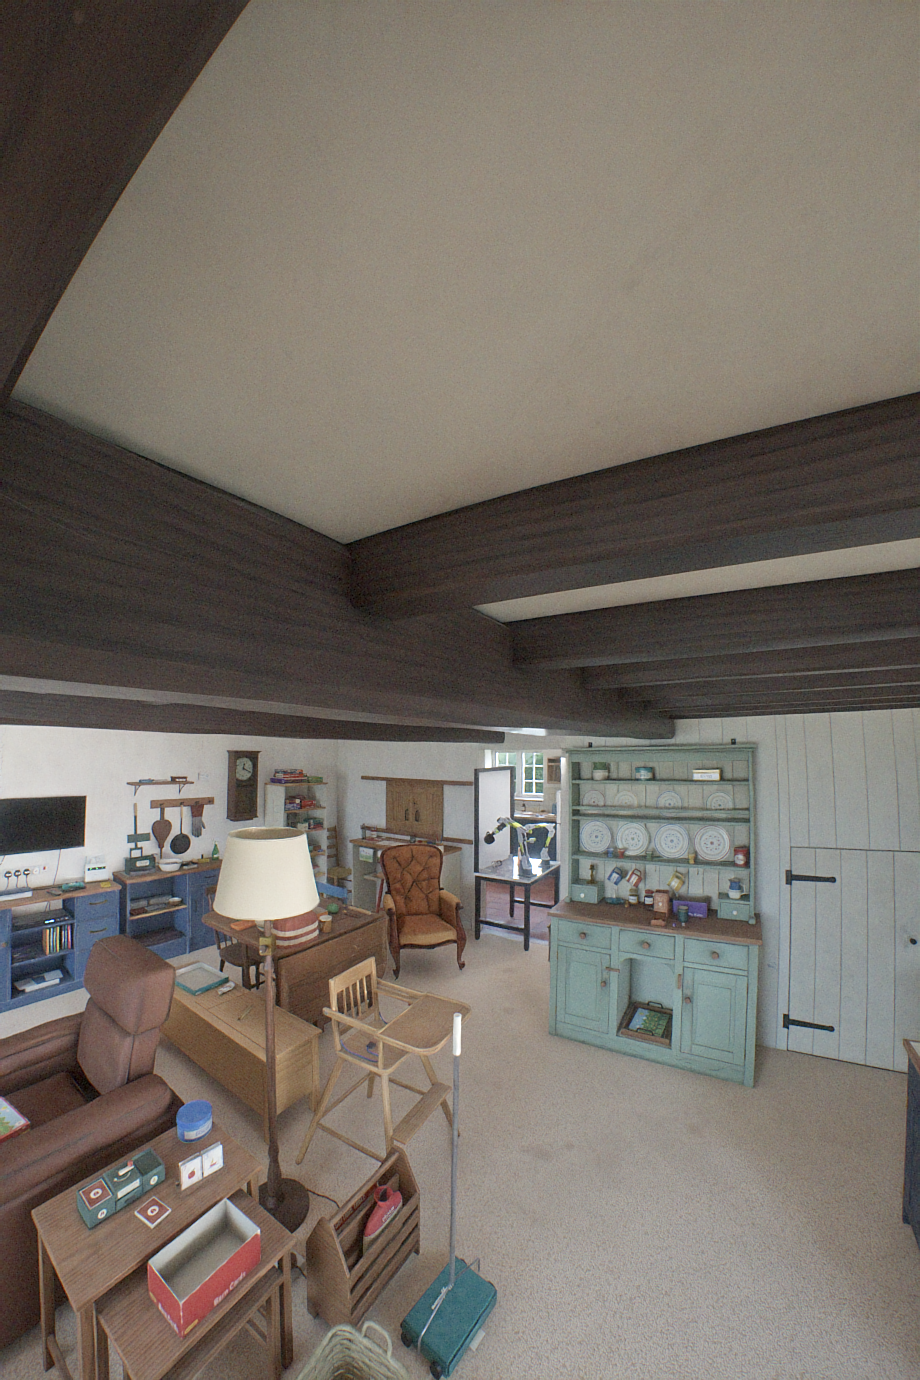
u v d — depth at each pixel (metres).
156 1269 0.968
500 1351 1.113
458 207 0.195
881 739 2.438
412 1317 1.169
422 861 4.446
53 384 0.291
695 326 0.257
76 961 3.083
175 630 0.391
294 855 1.695
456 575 0.501
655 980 2.945
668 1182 1.678
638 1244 1.424
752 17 0.122
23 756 3.226
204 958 3.826
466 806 5.033
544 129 0.161
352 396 0.331
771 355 0.272
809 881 2.554
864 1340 1.045
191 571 0.405
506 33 0.132
